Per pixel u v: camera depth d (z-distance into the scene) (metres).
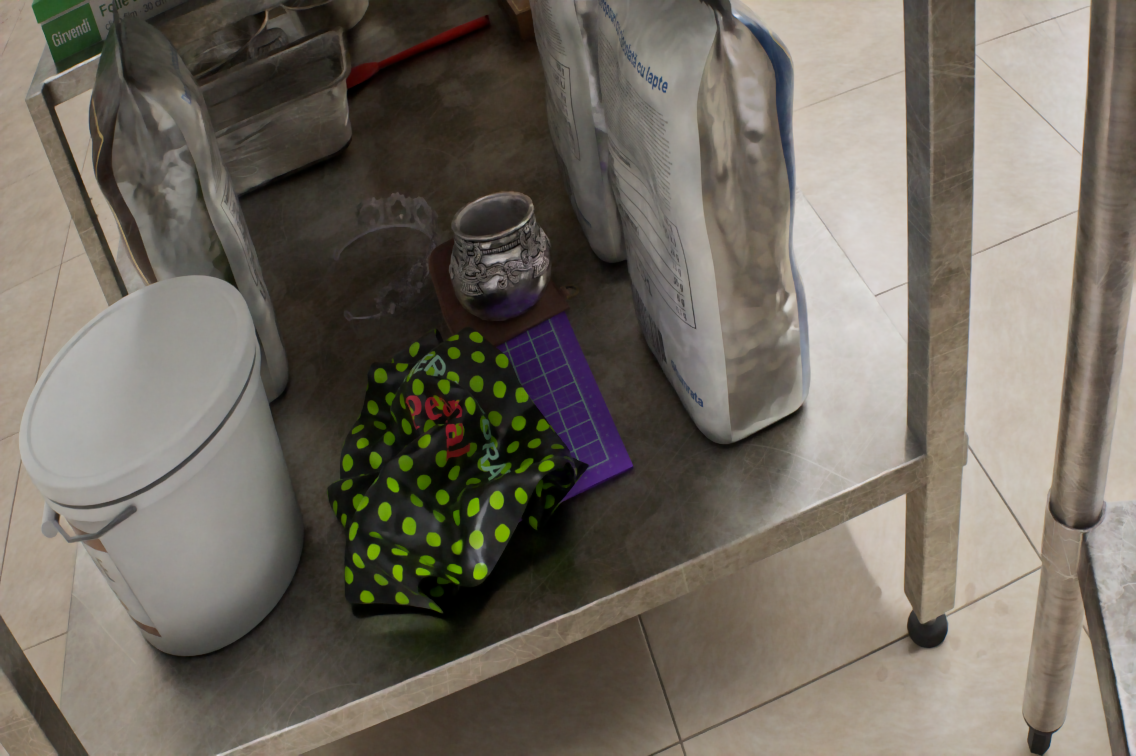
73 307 1.843
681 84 0.789
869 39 1.839
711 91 0.794
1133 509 0.769
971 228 0.799
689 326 0.913
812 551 1.160
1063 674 0.864
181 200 1.011
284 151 1.434
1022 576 1.076
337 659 0.905
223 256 1.049
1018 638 1.030
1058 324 1.295
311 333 1.219
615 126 0.926
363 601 0.928
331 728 0.878
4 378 1.748
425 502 0.957
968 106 0.744
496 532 0.926
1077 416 0.722
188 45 1.724
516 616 0.896
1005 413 1.223
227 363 0.865
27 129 2.460
